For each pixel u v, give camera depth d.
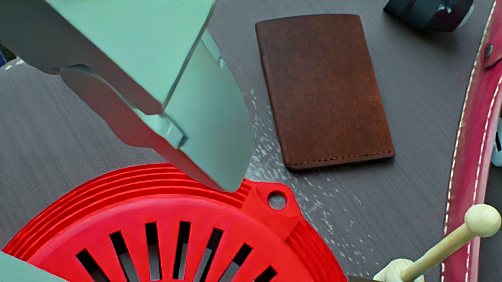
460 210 0.277
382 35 0.337
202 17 0.089
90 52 0.074
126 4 0.076
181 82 0.093
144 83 0.078
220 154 0.109
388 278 0.247
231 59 0.310
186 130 0.097
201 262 0.233
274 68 0.298
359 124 0.296
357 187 0.292
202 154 0.103
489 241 0.293
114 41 0.074
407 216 0.290
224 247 0.215
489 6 0.365
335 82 0.300
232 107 0.111
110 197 0.224
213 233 0.250
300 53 0.302
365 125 0.296
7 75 0.281
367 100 0.301
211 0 0.091
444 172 0.306
